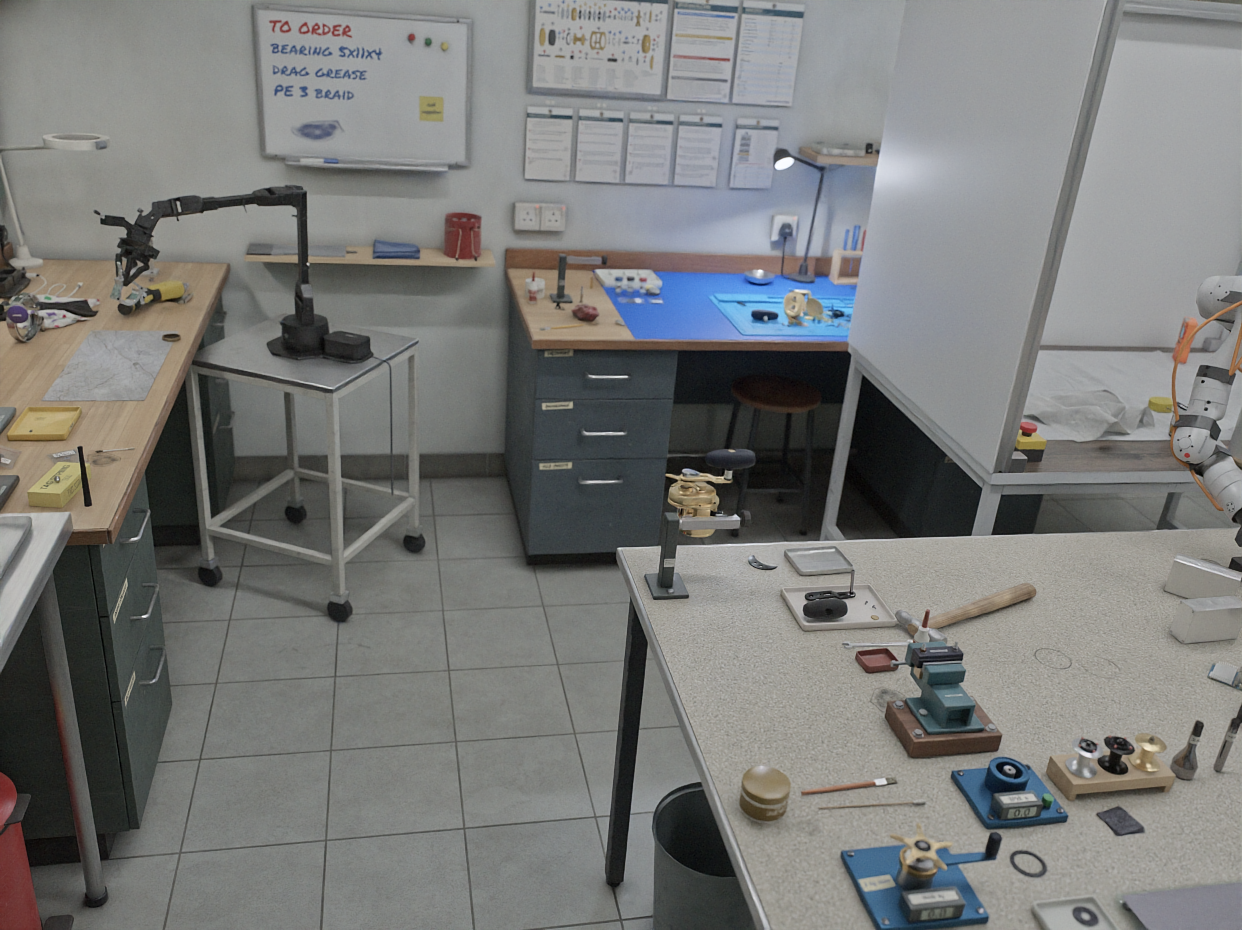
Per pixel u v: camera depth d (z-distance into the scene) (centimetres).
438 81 345.8
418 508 349.7
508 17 343.1
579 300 348.1
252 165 346.5
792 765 153.4
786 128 376.0
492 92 351.7
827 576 202.0
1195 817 150.3
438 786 258.6
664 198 377.9
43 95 326.4
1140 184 322.3
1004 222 240.8
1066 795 151.6
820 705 166.4
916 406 284.3
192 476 337.7
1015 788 147.9
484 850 241.5
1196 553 222.3
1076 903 133.8
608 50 351.9
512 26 344.5
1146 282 336.8
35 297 278.4
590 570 354.1
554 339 311.8
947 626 189.7
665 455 338.4
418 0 335.9
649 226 381.1
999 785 148.6
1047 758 159.3
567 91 354.8
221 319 355.2
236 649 300.9
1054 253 227.7
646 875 238.7
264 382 292.5
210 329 332.3
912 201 284.4
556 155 363.2
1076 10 214.5
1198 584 203.1
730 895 204.6
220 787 252.6
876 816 145.5
